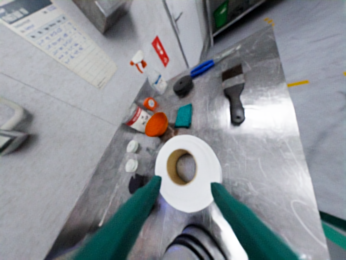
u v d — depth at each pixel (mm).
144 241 196
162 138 325
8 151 236
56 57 314
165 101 448
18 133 246
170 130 318
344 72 651
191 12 1203
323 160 543
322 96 664
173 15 861
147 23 630
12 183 262
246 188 138
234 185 148
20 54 263
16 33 256
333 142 550
